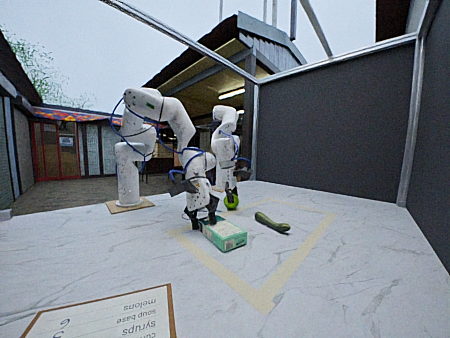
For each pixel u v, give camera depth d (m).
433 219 0.485
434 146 0.563
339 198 1.066
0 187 2.310
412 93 0.841
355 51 1.012
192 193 0.562
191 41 1.012
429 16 0.667
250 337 0.226
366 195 1.064
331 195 1.147
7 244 0.400
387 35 1.865
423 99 0.767
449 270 0.343
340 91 1.129
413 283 0.322
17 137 3.271
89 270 0.341
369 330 0.231
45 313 0.231
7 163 2.675
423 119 0.740
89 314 0.239
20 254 0.367
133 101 0.538
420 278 0.336
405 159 0.886
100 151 5.834
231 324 0.245
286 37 2.077
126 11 0.749
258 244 0.490
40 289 0.277
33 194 3.336
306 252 0.450
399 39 0.858
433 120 0.600
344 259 0.416
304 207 0.859
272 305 0.281
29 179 3.951
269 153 1.590
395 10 1.573
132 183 0.756
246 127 1.724
